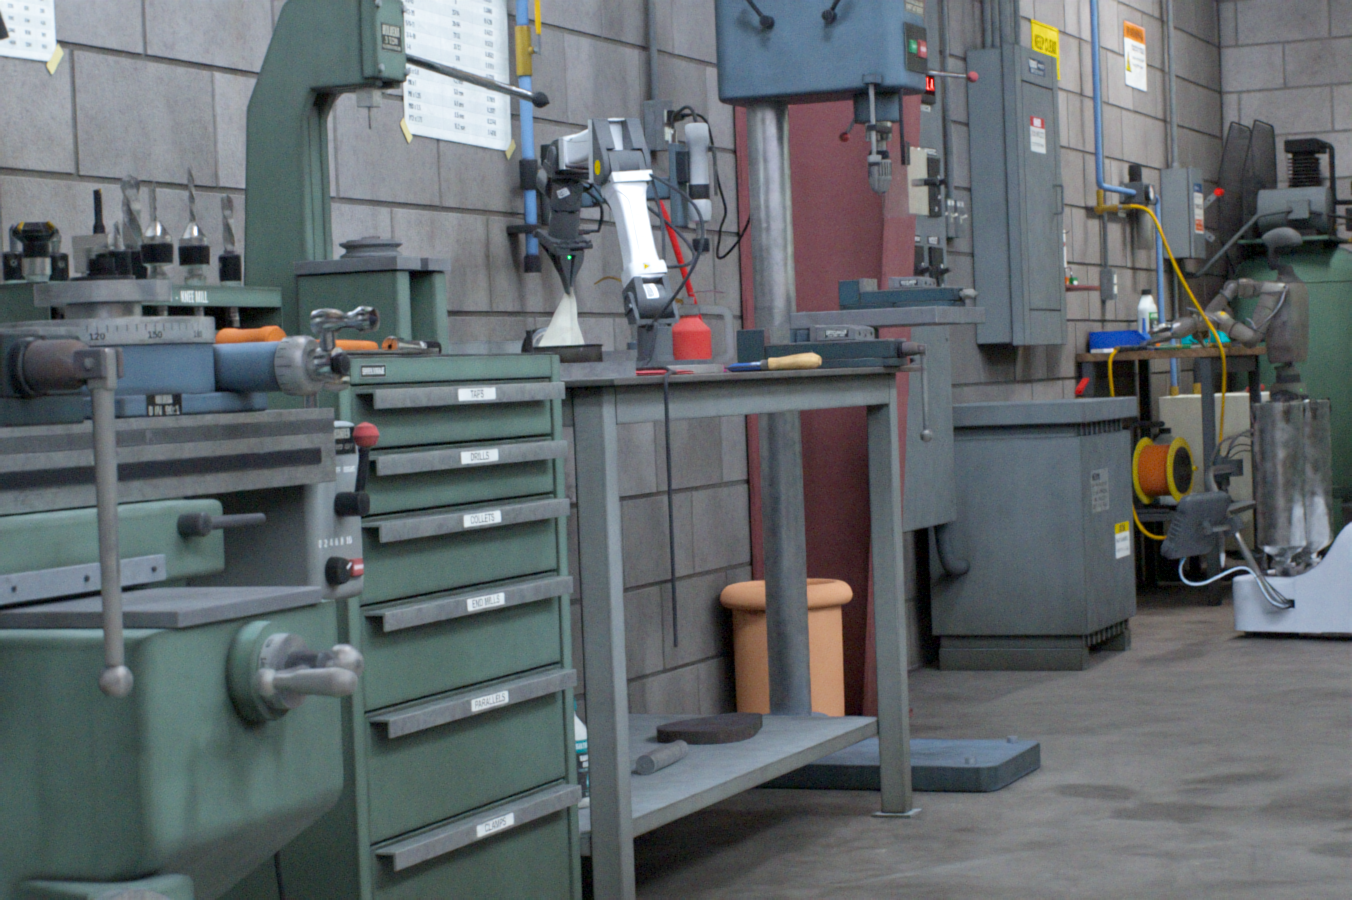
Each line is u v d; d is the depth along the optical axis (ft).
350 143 16.762
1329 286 37.805
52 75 13.973
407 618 11.747
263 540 9.380
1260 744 20.605
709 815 18.322
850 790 19.163
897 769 17.949
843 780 19.174
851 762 19.238
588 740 13.821
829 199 22.687
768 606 19.909
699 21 21.996
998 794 18.720
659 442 21.037
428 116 17.691
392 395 11.676
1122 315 34.782
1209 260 39.719
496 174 18.591
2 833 7.117
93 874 7.016
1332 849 16.157
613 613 13.771
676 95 21.526
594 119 16.332
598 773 13.808
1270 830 16.883
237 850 7.525
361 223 16.866
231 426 8.659
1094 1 33.071
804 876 15.973
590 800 13.832
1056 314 29.788
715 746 17.011
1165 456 32.669
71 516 7.571
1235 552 40.593
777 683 19.878
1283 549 28.168
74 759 7.023
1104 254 33.822
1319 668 25.370
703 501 21.814
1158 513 32.565
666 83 21.346
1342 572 27.570
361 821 11.520
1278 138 40.465
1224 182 40.801
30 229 12.199
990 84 28.665
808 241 22.771
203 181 15.245
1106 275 33.741
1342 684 24.089
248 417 8.753
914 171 22.694
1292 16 40.316
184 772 7.075
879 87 19.220
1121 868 15.824
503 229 18.663
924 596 27.035
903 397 22.777
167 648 7.018
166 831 6.992
